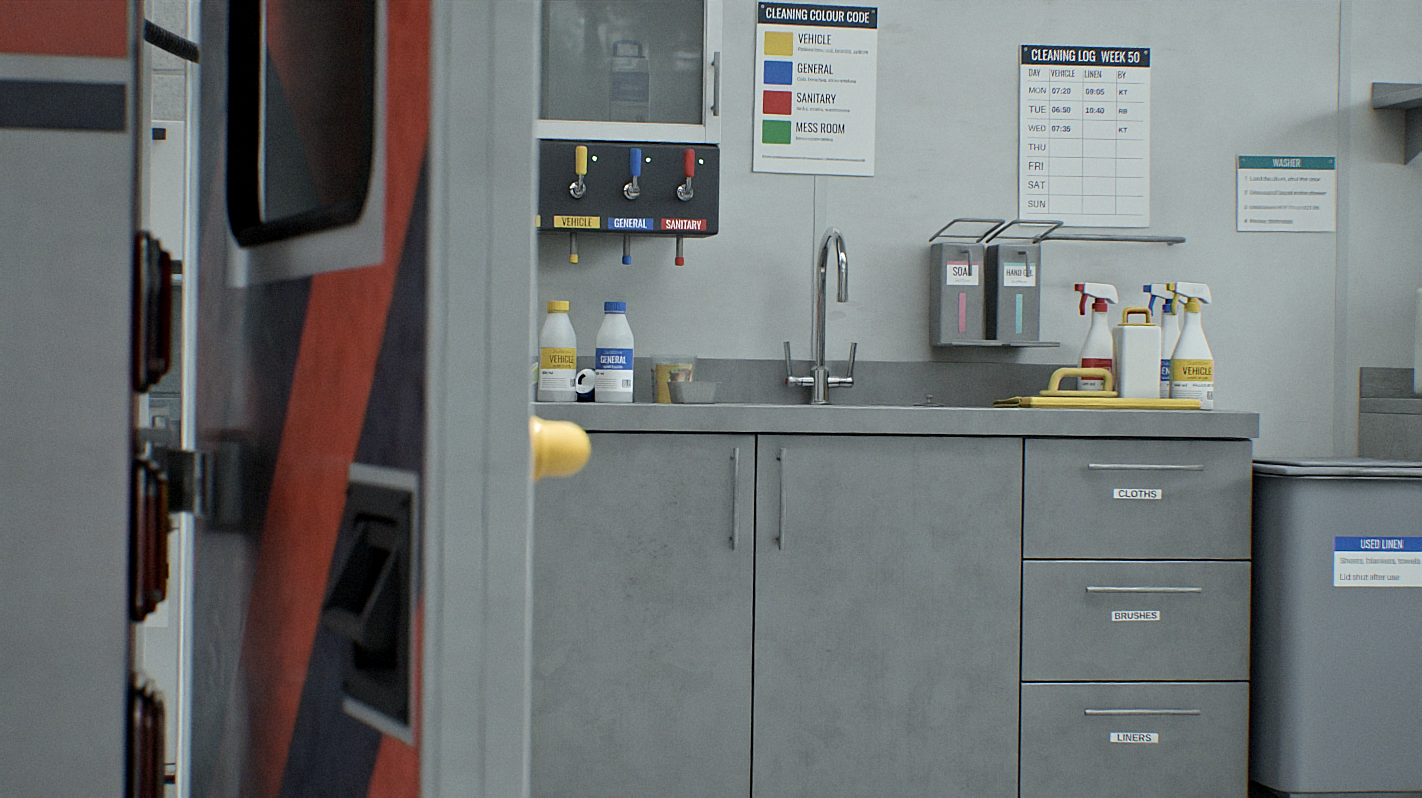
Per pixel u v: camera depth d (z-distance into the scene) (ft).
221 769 6.762
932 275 21.017
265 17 6.708
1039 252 20.944
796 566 19.134
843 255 20.105
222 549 6.790
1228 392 21.531
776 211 20.905
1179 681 20.916
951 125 21.136
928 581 19.297
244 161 6.690
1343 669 19.428
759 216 20.882
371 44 5.268
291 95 6.753
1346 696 19.433
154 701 6.307
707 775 19.035
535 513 18.819
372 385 5.262
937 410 19.227
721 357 20.838
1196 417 19.552
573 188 19.452
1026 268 20.707
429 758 4.835
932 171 21.112
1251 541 19.996
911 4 21.076
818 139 20.942
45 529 5.824
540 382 19.126
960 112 21.147
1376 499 19.463
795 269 20.933
